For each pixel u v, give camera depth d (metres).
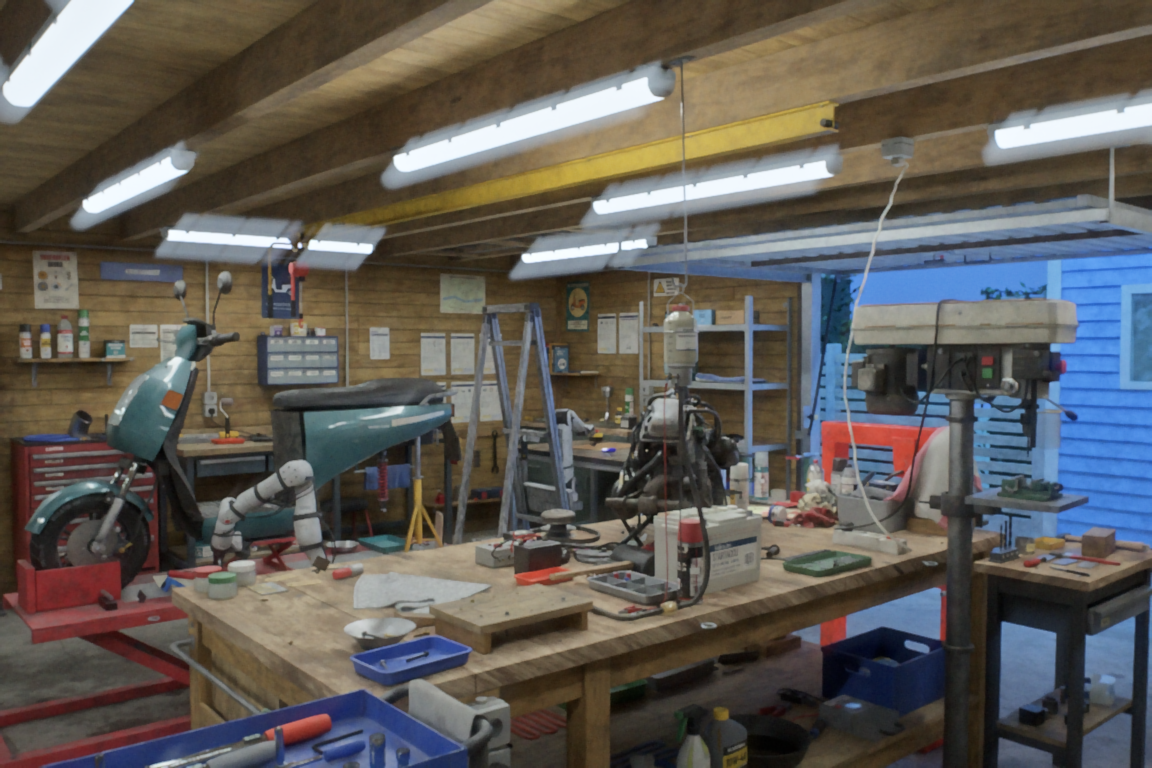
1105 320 6.364
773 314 6.439
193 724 2.452
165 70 2.891
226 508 3.565
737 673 3.399
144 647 3.874
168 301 6.122
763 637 2.434
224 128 2.933
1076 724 2.769
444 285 7.439
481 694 1.829
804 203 4.854
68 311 5.746
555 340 8.163
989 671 2.972
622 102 2.386
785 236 4.187
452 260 7.402
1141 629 3.089
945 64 2.344
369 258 7.025
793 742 2.769
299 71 2.408
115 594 3.655
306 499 3.557
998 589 2.949
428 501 7.428
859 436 3.817
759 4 2.031
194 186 4.825
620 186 4.146
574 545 2.819
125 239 5.866
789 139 2.751
